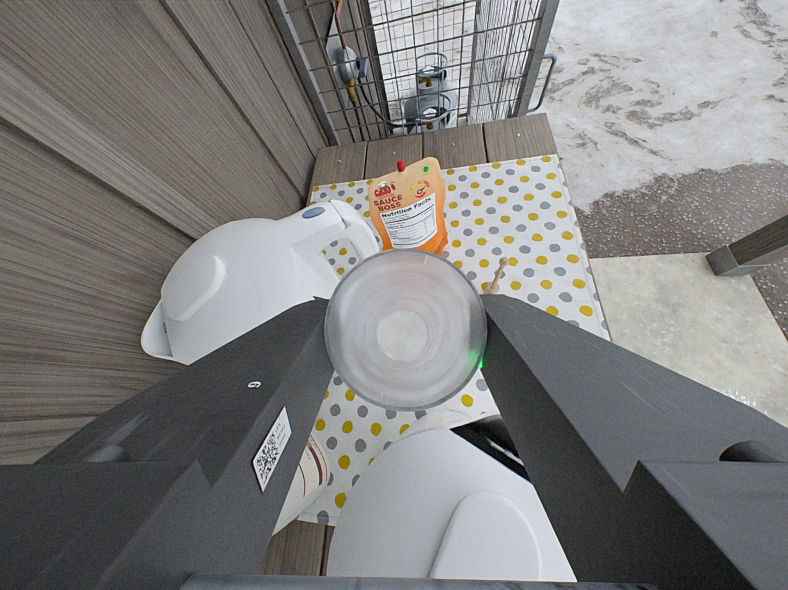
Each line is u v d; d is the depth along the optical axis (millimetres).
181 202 314
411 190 309
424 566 123
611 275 1149
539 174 480
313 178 599
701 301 1042
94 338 237
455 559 118
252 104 444
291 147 572
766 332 963
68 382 219
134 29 278
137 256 272
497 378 76
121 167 256
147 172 279
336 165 601
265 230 223
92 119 241
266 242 217
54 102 213
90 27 242
